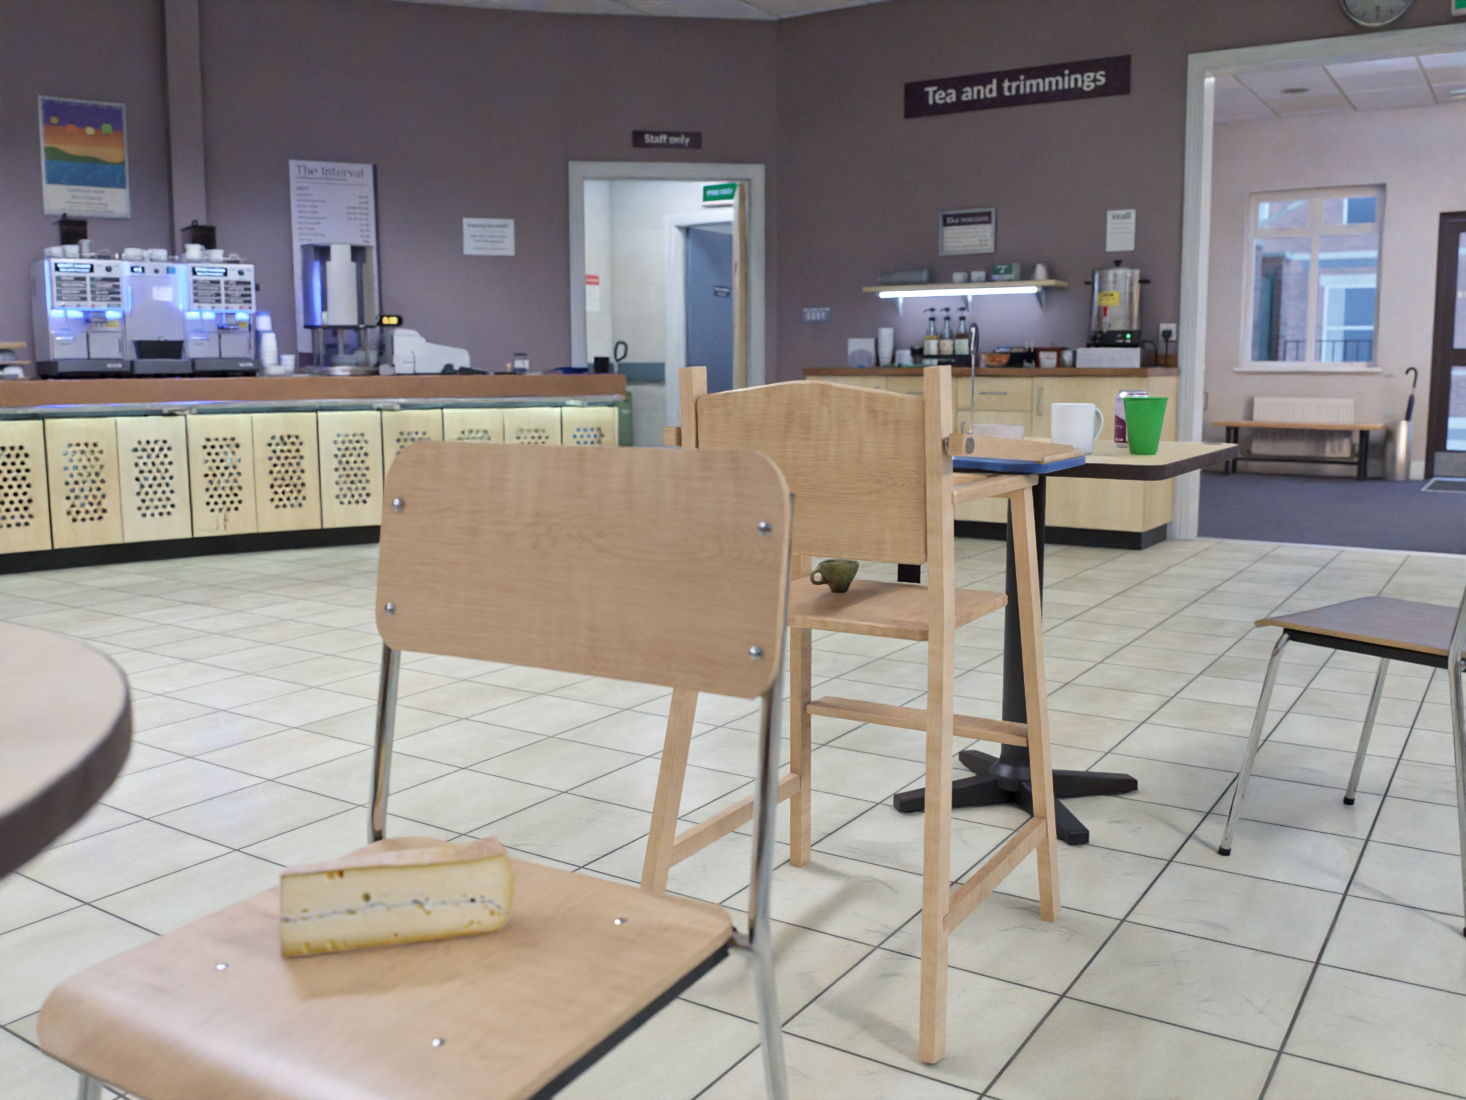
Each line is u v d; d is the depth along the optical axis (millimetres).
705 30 7554
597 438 6841
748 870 2286
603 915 1051
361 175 7154
